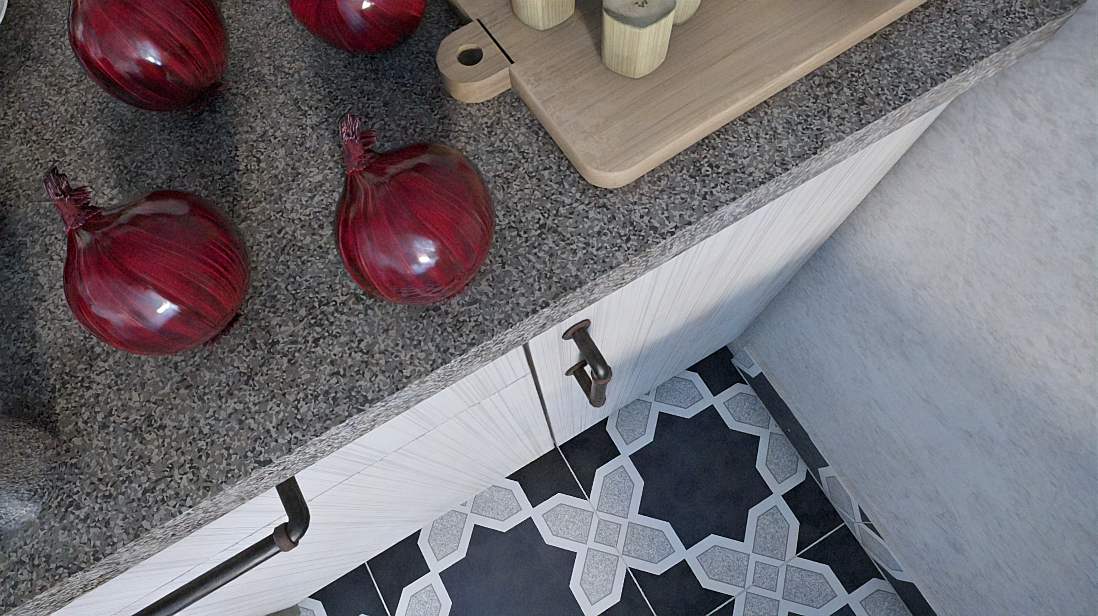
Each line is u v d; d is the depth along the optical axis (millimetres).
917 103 374
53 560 295
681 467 1169
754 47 355
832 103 363
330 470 451
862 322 774
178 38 320
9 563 295
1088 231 455
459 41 364
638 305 522
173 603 362
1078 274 479
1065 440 576
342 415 313
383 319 329
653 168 350
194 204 285
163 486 305
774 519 1134
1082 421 547
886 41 376
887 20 371
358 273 281
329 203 352
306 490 462
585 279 332
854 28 357
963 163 521
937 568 925
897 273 668
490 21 368
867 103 362
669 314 624
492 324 326
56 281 342
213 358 325
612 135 340
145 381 322
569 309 354
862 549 1113
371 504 642
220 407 316
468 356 329
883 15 362
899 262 656
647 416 1201
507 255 338
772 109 363
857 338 802
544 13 350
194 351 327
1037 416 592
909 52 373
